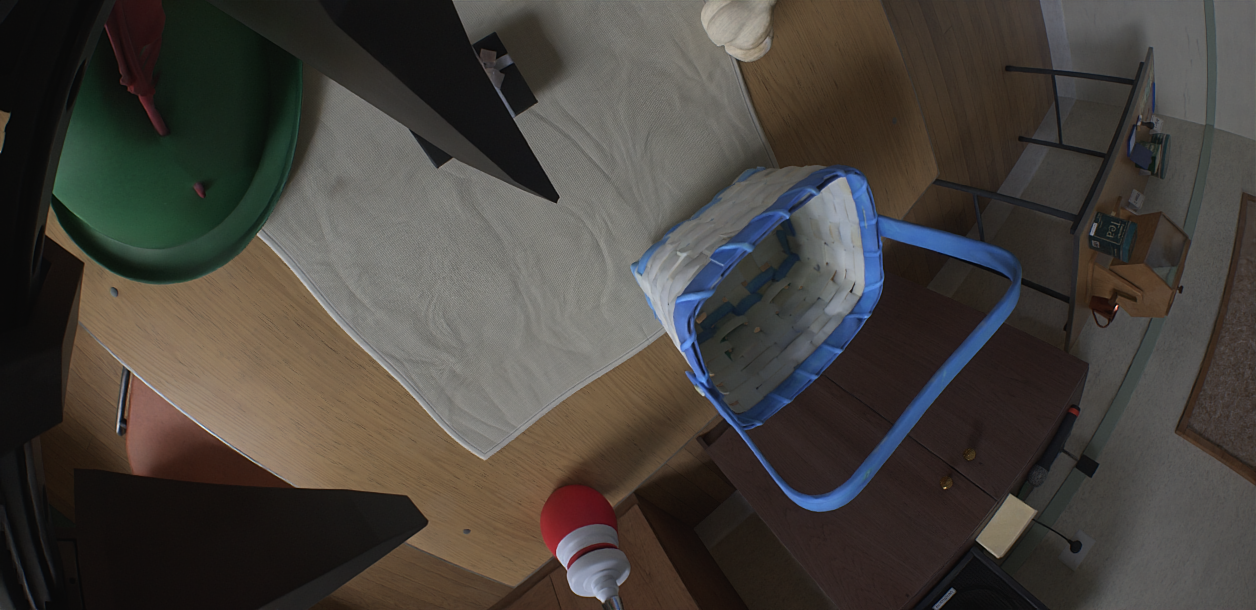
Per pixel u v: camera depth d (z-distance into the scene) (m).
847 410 1.234
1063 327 1.197
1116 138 0.955
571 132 0.323
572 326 0.380
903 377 1.181
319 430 0.328
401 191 0.293
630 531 1.384
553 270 0.356
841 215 0.339
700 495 1.677
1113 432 0.939
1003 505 0.828
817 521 1.069
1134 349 1.012
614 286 0.381
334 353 0.313
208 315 0.264
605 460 0.450
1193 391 0.758
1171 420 0.795
